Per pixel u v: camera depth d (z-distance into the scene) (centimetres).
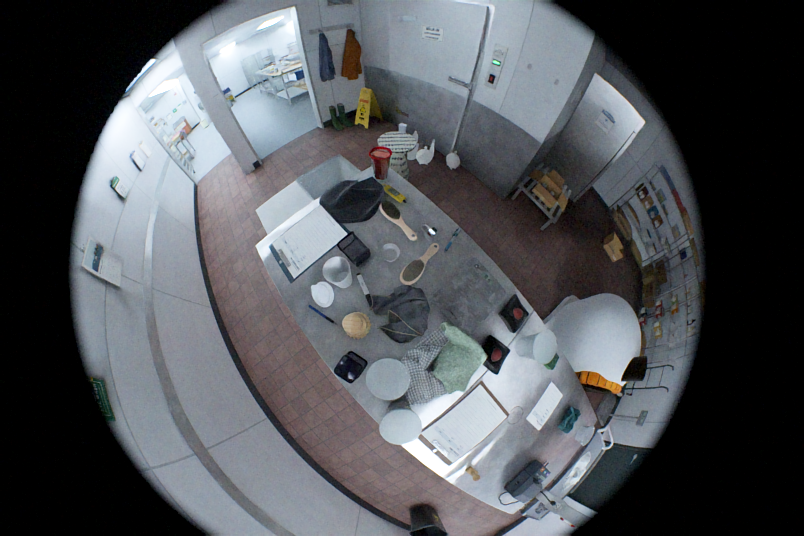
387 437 122.6
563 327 122.1
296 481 74.8
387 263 73.6
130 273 49.2
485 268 69.8
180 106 231.4
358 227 78.6
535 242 178.6
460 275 68.9
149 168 80.9
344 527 50.4
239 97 408.6
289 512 41.9
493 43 61.3
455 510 84.6
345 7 65.7
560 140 144.4
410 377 59.2
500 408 54.8
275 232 78.5
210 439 50.6
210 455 40.4
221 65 227.8
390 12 71.9
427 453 50.3
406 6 56.0
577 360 92.0
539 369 59.0
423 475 107.4
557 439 45.1
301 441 117.8
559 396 53.4
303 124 252.5
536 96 79.6
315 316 67.1
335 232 77.4
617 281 162.6
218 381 95.5
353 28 106.0
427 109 176.3
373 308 65.7
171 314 83.9
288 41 322.5
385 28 99.0
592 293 158.3
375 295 69.2
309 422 125.1
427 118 187.9
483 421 53.4
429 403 57.3
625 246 185.5
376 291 70.2
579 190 165.0
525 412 53.2
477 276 68.8
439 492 98.0
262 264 170.0
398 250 73.6
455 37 74.2
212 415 67.2
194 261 148.9
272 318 153.6
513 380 58.5
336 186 85.7
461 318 64.0
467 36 66.8
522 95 89.0
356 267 73.1
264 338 147.6
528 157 132.1
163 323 71.1
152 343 52.1
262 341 146.6
